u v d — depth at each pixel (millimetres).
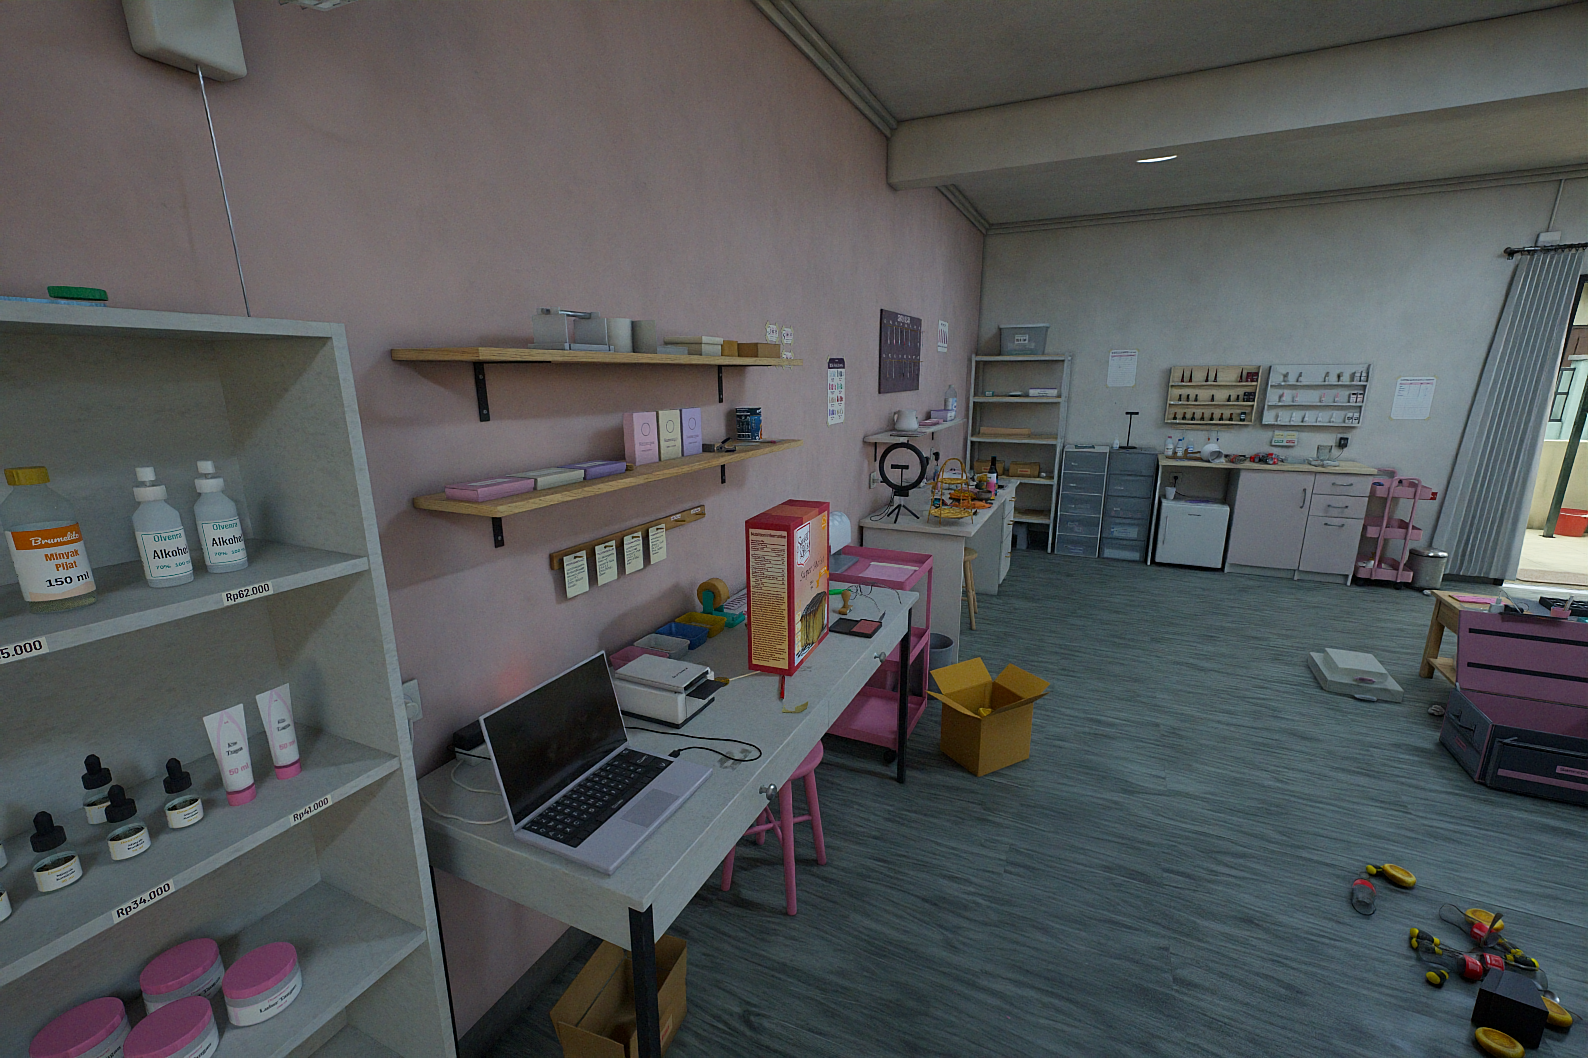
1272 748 2824
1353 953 1846
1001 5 2329
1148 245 5369
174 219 928
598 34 1589
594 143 1608
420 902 1063
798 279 2662
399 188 1198
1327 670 3551
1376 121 2707
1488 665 2791
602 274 1672
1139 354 5556
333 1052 1202
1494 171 4427
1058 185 4576
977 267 5735
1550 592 4781
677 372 1993
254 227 1010
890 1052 1573
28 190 809
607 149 1648
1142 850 2226
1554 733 2477
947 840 2270
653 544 1923
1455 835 2310
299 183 1058
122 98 874
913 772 2651
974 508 3882
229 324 760
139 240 899
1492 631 2803
